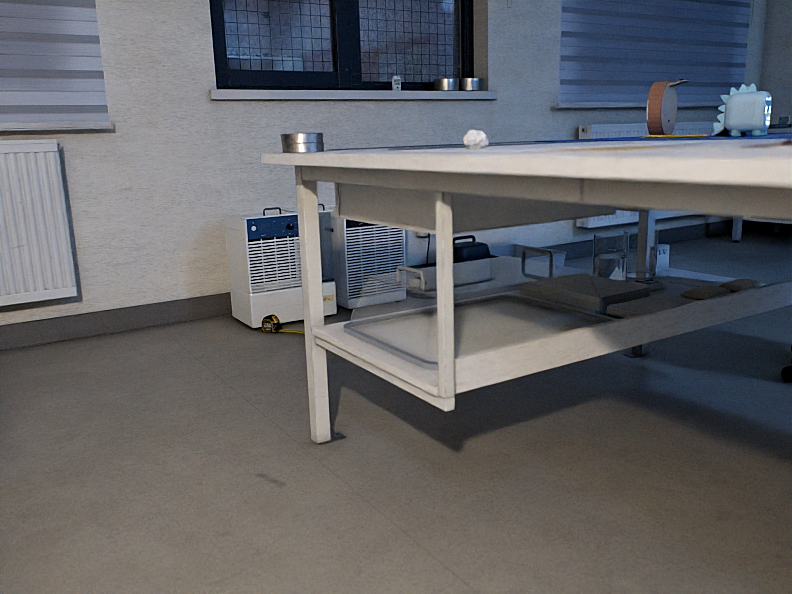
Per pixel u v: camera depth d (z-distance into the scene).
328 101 3.352
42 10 2.783
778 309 3.029
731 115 1.646
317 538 1.407
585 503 1.506
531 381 2.253
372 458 1.749
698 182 0.787
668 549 1.332
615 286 1.944
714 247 4.625
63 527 1.478
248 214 3.060
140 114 2.920
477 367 1.344
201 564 1.333
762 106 1.606
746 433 1.822
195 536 1.428
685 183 0.801
